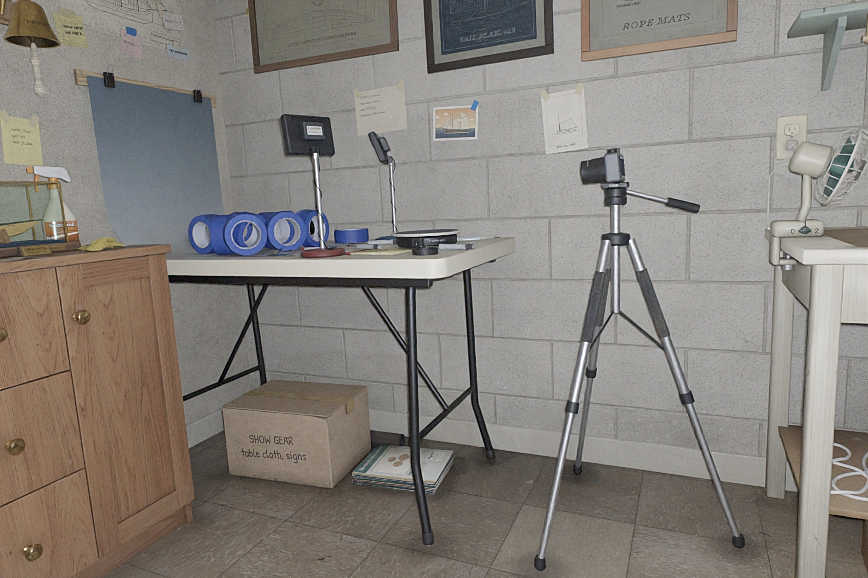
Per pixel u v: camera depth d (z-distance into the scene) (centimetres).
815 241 116.0
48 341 123.9
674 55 159.6
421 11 187.6
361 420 196.6
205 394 222.1
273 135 219.6
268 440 182.8
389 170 201.6
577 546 143.1
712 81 156.8
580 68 170.2
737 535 139.3
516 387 194.8
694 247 165.2
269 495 176.1
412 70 192.2
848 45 143.6
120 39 186.4
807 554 113.2
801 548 113.7
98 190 180.4
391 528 155.0
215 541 153.0
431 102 191.2
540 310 187.0
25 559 120.4
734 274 162.0
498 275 191.1
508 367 194.9
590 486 172.0
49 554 124.9
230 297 233.3
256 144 223.6
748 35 151.7
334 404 184.6
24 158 159.8
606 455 184.4
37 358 121.9
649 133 165.3
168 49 203.1
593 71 168.9
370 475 178.3
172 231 198.4
